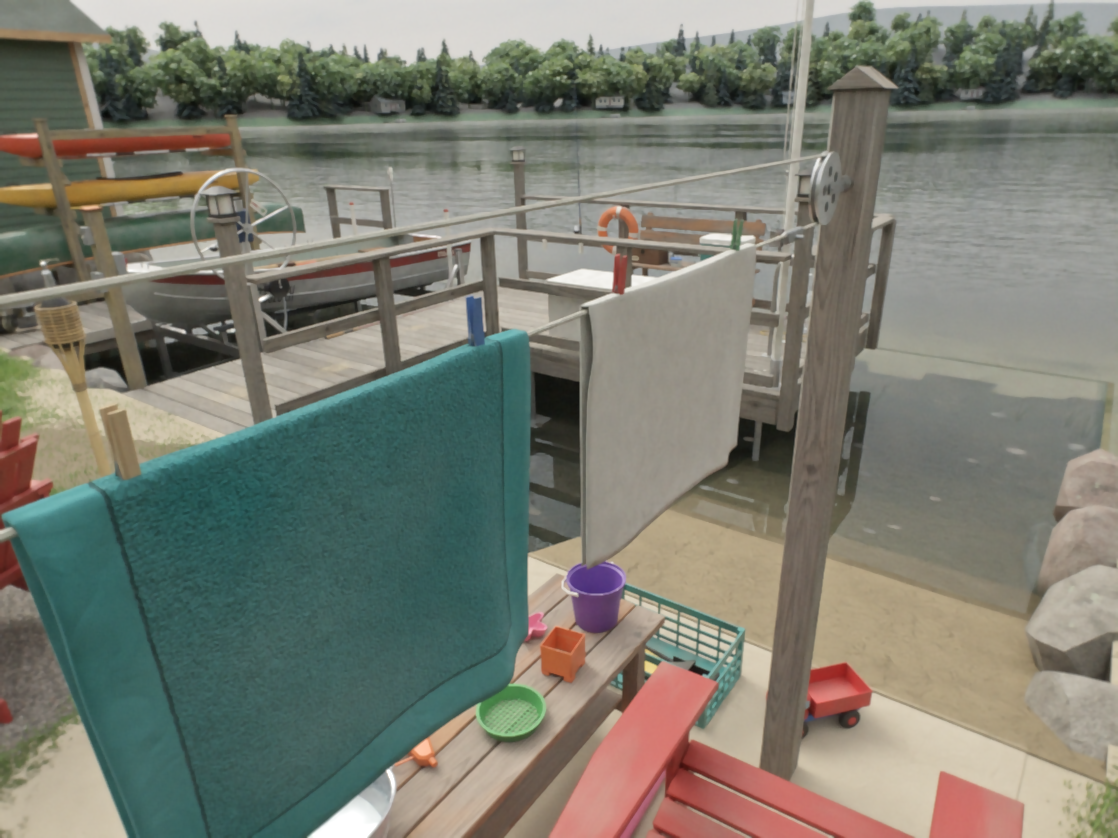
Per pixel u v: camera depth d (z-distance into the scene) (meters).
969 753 2.238
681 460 1.127
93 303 8.075
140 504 0.451
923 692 2.524
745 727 2.350
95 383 5.504
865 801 2.091
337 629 0.608
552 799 2.119
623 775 1.506
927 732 2.316
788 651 1.986
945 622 3.223
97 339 7.072
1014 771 2.174
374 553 0.624
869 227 1.575
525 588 0.845
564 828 1.398
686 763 1.738
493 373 0.700
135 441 4.555
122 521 0.444
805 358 1.688
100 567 0.438
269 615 0.548
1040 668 2.824
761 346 6.108
